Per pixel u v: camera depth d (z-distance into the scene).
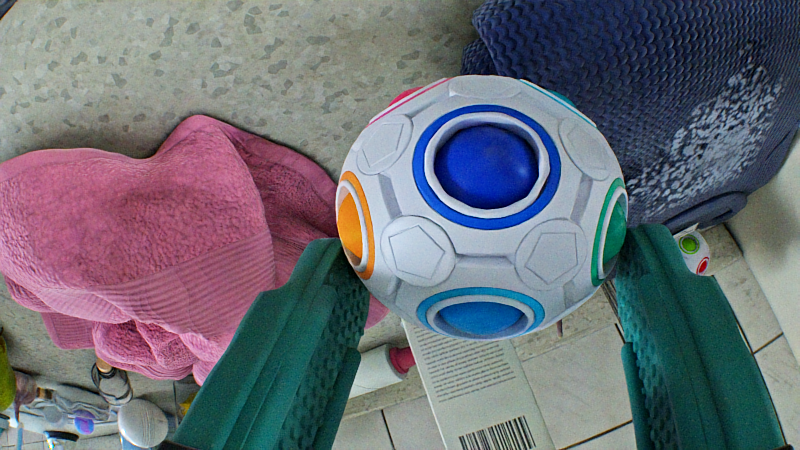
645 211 0.254
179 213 0.156
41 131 0.137
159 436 0.439
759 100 0.177
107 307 0.166
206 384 0.071
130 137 0.163
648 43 0.128
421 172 0.076
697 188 0.263
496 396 0.253
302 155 0.203
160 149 0.169
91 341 0.255
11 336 0.262
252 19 0.136
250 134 0.184
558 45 0.127
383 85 0.183
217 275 0.168
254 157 0.193
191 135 0.165
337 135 0.203
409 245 0.079
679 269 0.076
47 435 0.557
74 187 0.131
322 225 0.253
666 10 0.118
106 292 0.138
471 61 0.149
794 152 0.281
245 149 0.188
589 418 0.448
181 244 0.156
